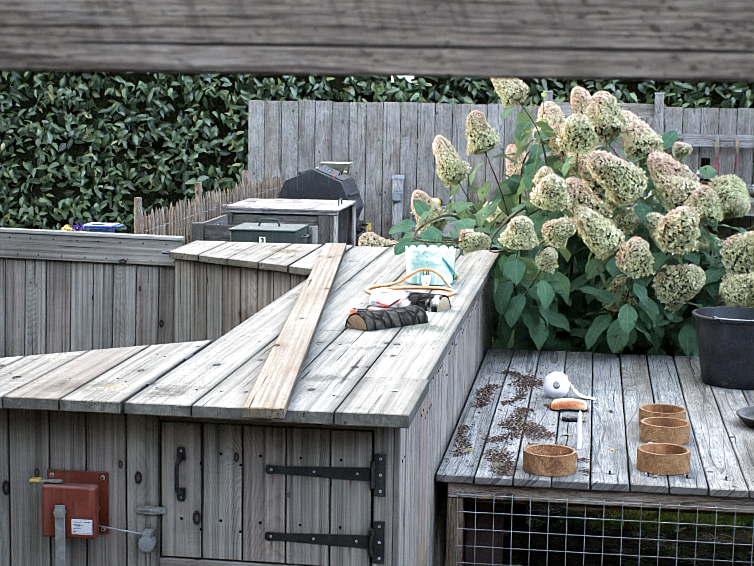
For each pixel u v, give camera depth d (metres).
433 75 0.793
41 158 15.491
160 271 6.731
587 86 14.814
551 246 6.066
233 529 3.608
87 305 6.782
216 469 3.596
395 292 4.969
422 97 14.907
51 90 15.390
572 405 5.151
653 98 14.733
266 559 3.606
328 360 4.009
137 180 15.534
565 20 0.780
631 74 0.779
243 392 3.591
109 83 15.210
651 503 4.259
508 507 6.279
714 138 12.831
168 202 15.508
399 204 13.274
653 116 10.950
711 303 6.165
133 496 3.633
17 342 6.834
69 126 15.388
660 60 0.776
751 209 12.292
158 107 15.350
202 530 3.622
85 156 15.479
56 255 6.743
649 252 5.873
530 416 5.076
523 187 6.993
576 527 6.287
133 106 15.328
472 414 5.091
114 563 3.660
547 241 5.906
